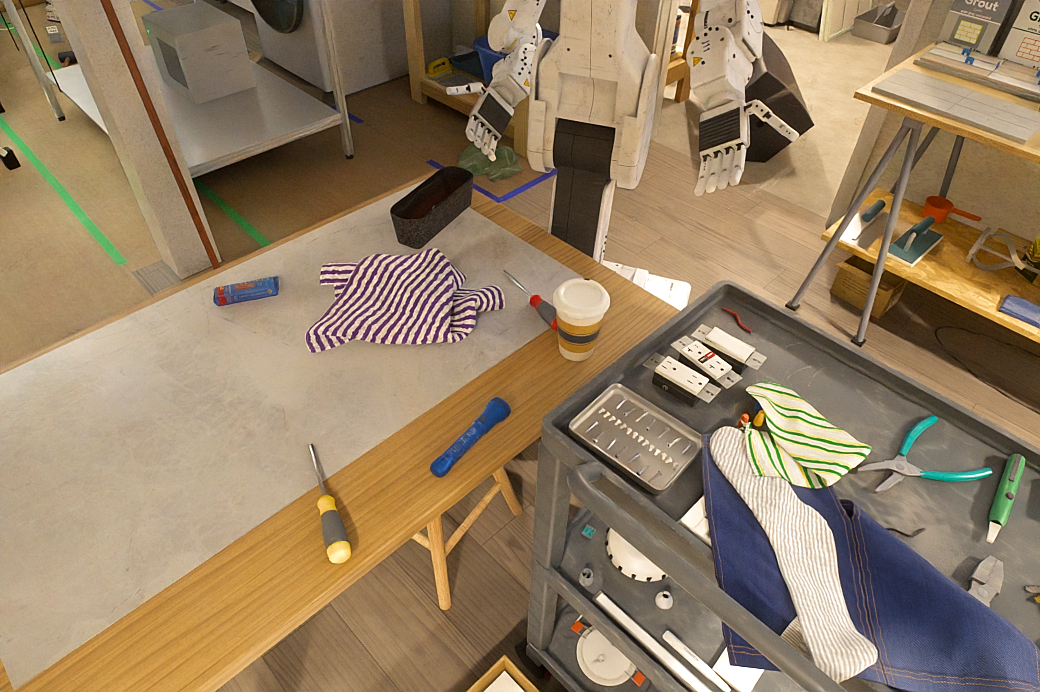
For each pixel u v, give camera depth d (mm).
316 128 2859
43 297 2336
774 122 1032
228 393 1045
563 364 1107
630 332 1165
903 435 885
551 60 1168
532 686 1260
